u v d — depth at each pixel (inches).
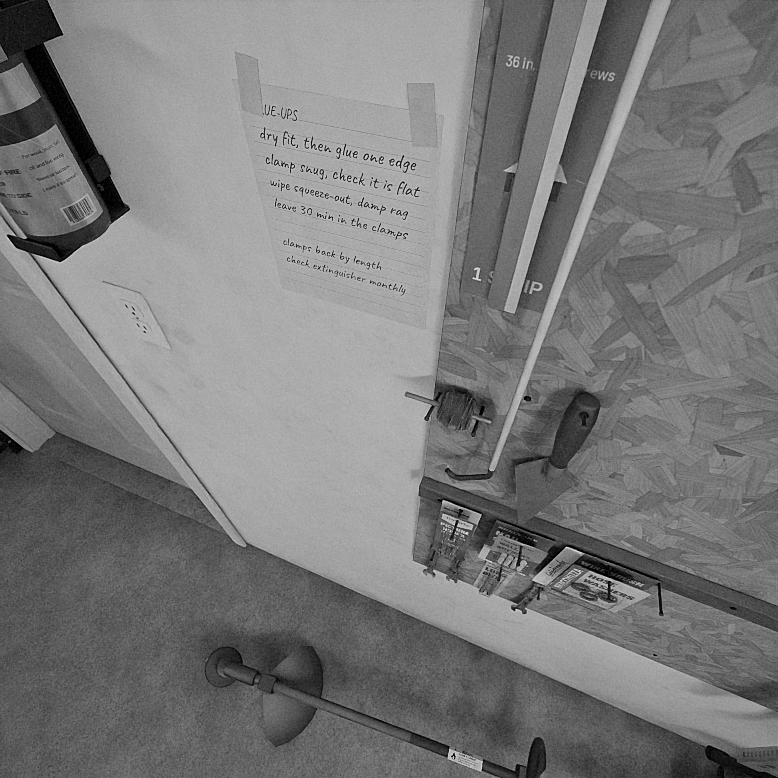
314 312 20.77
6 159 15.33
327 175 15.08
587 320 14.91
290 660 54.73
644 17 8.98
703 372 14.70
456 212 14.33
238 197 17.35
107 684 56.48
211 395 32.11
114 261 24.00
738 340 13.42
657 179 11.11
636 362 15.41
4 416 69.23
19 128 14.96
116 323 29.38
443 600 48.99
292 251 18.34
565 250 12.06
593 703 55.23
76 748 52.77
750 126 9.70
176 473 67.57
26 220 17.09
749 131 9.77
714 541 21.34
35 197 16.45
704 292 12.74
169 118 15.85
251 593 62.72
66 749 52.72
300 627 60.21
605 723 54.06
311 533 49.24
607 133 9.71
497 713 54.66
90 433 69.48
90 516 69.28
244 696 55.72
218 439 38.33
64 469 73.98
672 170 10.85
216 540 67.07
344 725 54.00
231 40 13.01
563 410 18.59
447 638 59.41
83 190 17.49
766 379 14.02
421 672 57.17
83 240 18.25
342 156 14.35
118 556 65.73
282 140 14.75
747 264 11.77
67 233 17.76
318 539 49.98
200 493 52.17
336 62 12.37
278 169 15.65
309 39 12.20
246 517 55.16
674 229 11.81
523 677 56.83
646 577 24.54
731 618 26.31
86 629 60.12
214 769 51.63
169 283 23.56
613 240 12.63
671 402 16.12
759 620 23.72
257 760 52.10
